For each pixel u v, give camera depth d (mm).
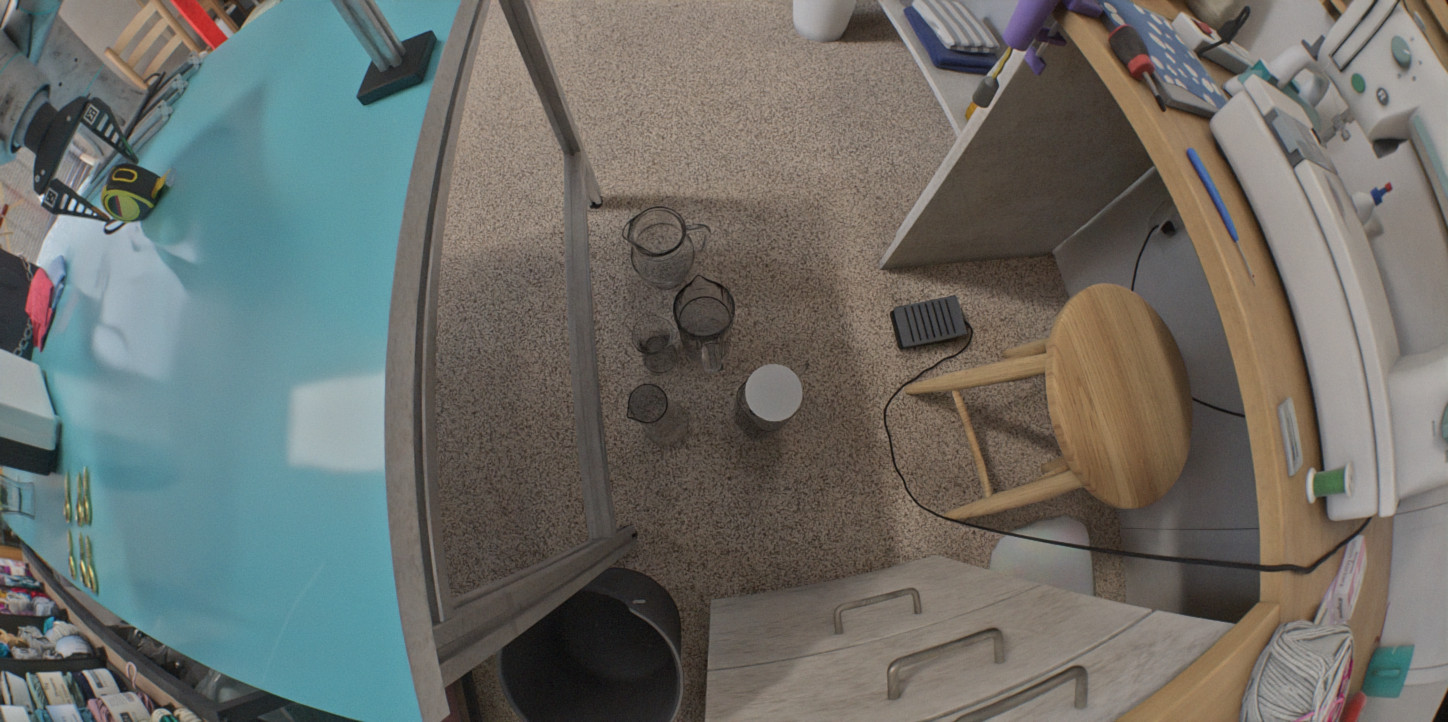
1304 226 150
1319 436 152
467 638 240
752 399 676
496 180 1122
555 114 766
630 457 906
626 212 1068
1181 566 583
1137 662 199
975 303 978
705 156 1109
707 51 1241
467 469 898
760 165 1100
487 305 1012
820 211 1056
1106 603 316
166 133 319
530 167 1124
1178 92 237
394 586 171
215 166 271
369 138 253
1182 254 593
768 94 1171
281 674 151
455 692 687
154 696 179
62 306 254
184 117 320
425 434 245
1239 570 422
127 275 245
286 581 168
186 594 159
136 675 178
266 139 270
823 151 1109
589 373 732
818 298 990
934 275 999
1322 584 111
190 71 357
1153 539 679
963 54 949
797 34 1260
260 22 369
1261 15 236
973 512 739
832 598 640
